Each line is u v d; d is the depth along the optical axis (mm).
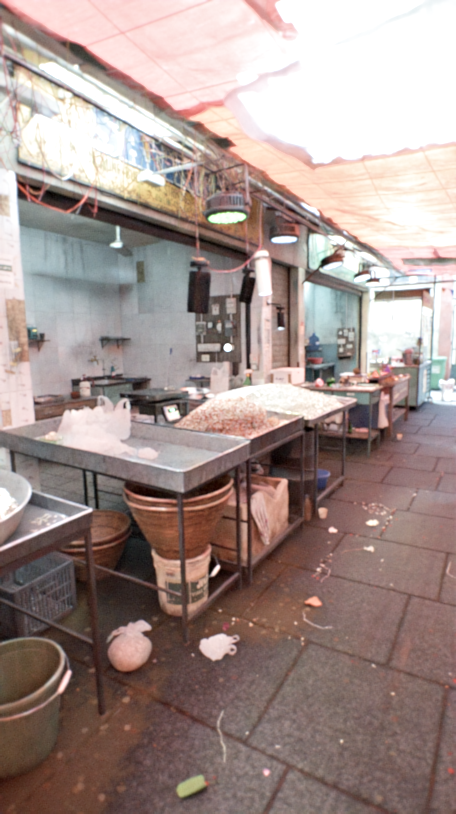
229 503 2728
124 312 6744
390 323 12432
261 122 2343
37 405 5010
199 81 2255
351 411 5876
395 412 7167
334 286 8486
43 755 1493
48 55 2108
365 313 10242
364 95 2013
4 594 2070
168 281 6257
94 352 6385
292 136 2551
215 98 2410
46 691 1434
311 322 10739
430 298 8903
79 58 2078
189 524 2131
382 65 1802
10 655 1658
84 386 5606
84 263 6127
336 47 1771
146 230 3954
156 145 3651
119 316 6766
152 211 3710
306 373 10656
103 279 6442
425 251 6698
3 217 2596
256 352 5727
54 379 5825
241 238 4942
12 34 1947
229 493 2262
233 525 2716
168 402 3105
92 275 6262
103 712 1692
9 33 1938
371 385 5485
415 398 8359
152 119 2770
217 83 2281
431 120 2416
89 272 6212
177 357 6366
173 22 1800
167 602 2320
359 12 1676
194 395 3853
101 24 1841
